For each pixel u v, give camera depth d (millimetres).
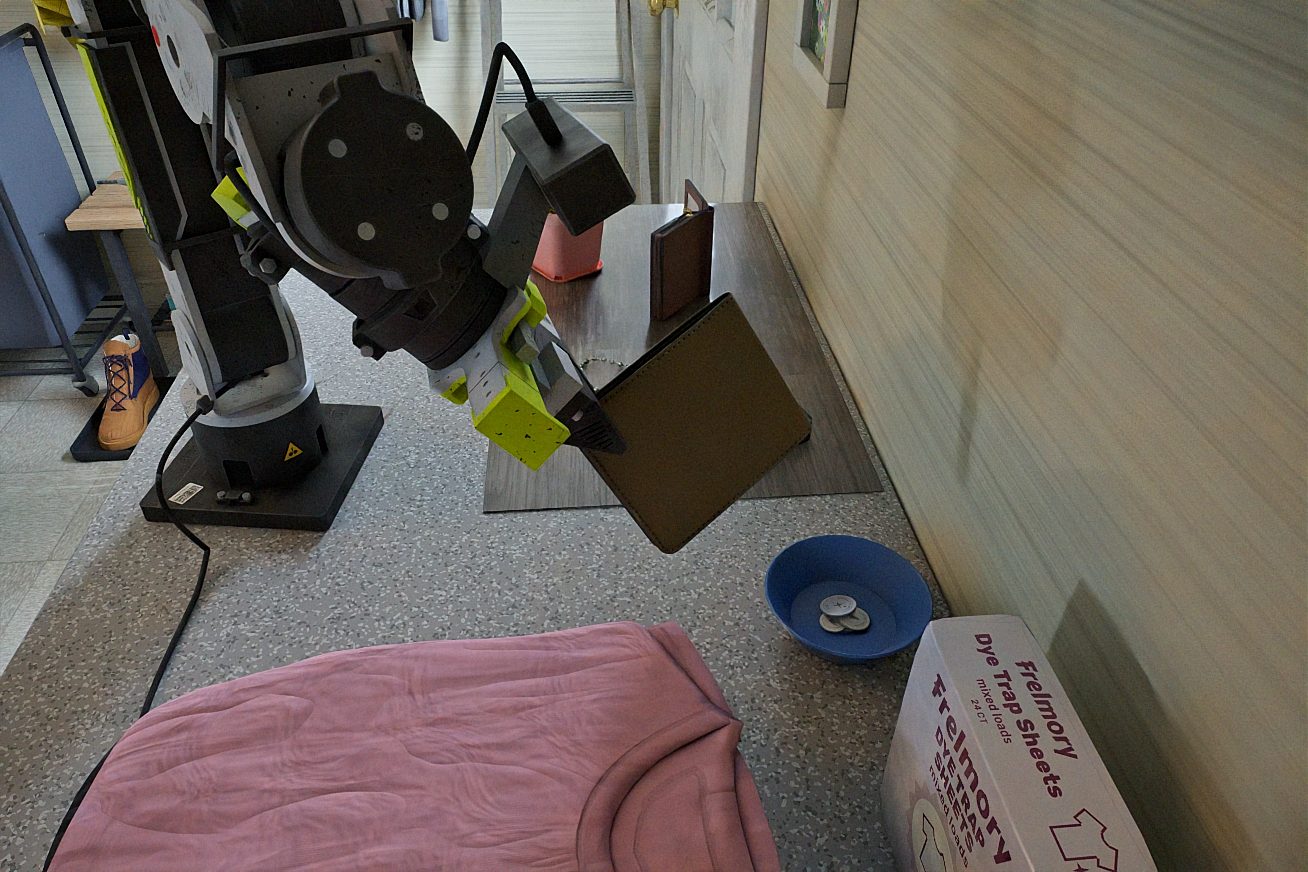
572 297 983
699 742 437
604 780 416
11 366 2518
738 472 513
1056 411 487
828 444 783
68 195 2352
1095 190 441
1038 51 488
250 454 683
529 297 419
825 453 773
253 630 614
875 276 771
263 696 444
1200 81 365
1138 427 416
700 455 500
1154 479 406
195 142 572
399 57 352
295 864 382
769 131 1153
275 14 350
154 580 649
